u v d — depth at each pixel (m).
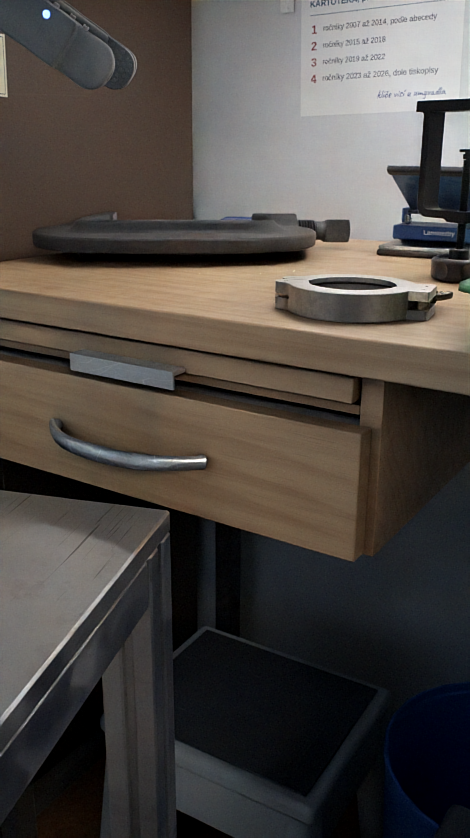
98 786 1.150
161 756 0.584
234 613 1.259
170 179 1.086
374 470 0.528
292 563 1.253
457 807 0.474
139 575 0.510
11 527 0.526
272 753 0.878
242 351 0.536
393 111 0.980
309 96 1.034
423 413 0.582
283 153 1.076
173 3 1.027
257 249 0.769
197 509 0.599
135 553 0.495
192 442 0.584
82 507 0.556
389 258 0.840
